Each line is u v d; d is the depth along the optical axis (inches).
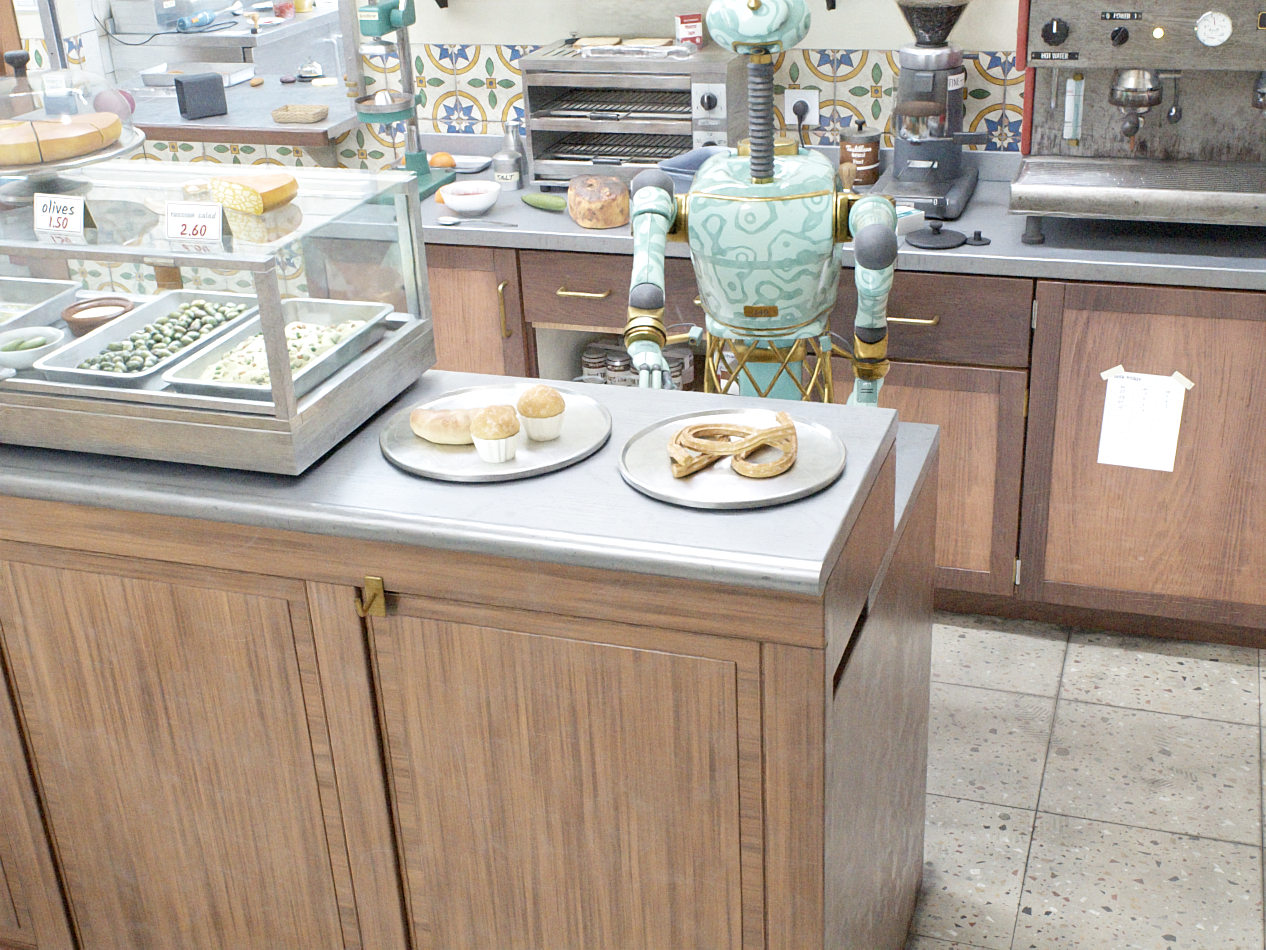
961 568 138.66
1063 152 132.20
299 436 74.52
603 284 138.13
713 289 107.85
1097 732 125.94
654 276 94.37
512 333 143.23
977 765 122.66
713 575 66.49
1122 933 104.94
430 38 159.67
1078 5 119.74
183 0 255.52
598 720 74.06
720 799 73.69
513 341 143.55
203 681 81.49
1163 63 119.52
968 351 129.84
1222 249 124.37
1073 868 111.11
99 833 89.34
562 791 76.67
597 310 139.41
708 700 71.49
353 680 77.59
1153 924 105.58
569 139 156.53
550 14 154.47
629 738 73.91
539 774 76.68
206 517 74.42
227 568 76.99
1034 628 140.87
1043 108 131.22
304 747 81.13
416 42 160.35
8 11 174.14
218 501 74.01
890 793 90.99
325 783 81.88
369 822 81.43
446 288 143.76
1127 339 124.96
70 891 92.58
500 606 73.15
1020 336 127.86
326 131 157.09
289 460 74.47
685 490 71.76
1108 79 128.59
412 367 84.90
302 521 72.58
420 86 162.28
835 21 145.82
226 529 75.91
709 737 72.36
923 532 93.17
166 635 80.95
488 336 144.46
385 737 78.97
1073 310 125.38
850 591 72.21
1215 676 132.51
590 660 72.71
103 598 81.30
